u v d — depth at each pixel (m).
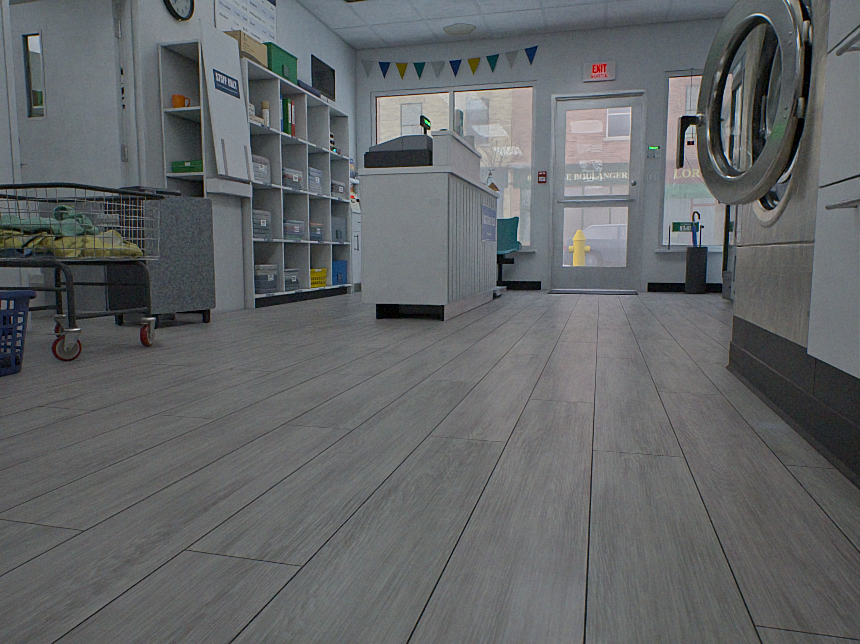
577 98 6.855
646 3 6.013
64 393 1.836
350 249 6.385
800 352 1.471
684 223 6.618
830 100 1.266
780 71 1.862
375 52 7.338
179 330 3.351
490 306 4.895
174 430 1.451
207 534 0.913
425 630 0.680
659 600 0.739
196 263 3.602
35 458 1.252
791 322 1.523
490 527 0.937
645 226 6.776
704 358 2.456
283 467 1.200
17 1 5.963
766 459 1.247
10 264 2.427
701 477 1.147
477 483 1.116
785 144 1.521
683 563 0.828
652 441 1.367
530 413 1.607
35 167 4.241
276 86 4.902
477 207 4.567
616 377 2.077
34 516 0.975
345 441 1.366
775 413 1.608
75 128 4.111
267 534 0.913
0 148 3.081
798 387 1.466
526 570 0.809
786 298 1.569
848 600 0.739
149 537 0.903
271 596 0.748
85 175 4.127
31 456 1.264
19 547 0.872
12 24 4.172
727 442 1.360
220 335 3.145
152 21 4.085
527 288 7.169
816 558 0.841
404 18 6.397
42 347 2.740
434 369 2.220
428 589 0.763
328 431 1.443
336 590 0.761
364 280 3.901
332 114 6.164
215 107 4.109
